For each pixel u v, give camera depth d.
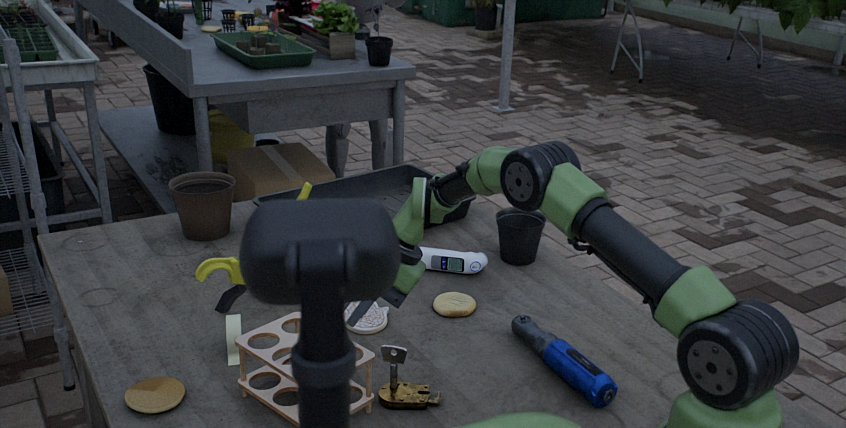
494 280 1.405
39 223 2.153
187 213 1.454
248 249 0.434
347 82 2.533
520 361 1.178
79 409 2.291
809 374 2.662
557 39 7.728
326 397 0.427
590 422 1.058
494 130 4.933
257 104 2.459
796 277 3.303
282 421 1.026
